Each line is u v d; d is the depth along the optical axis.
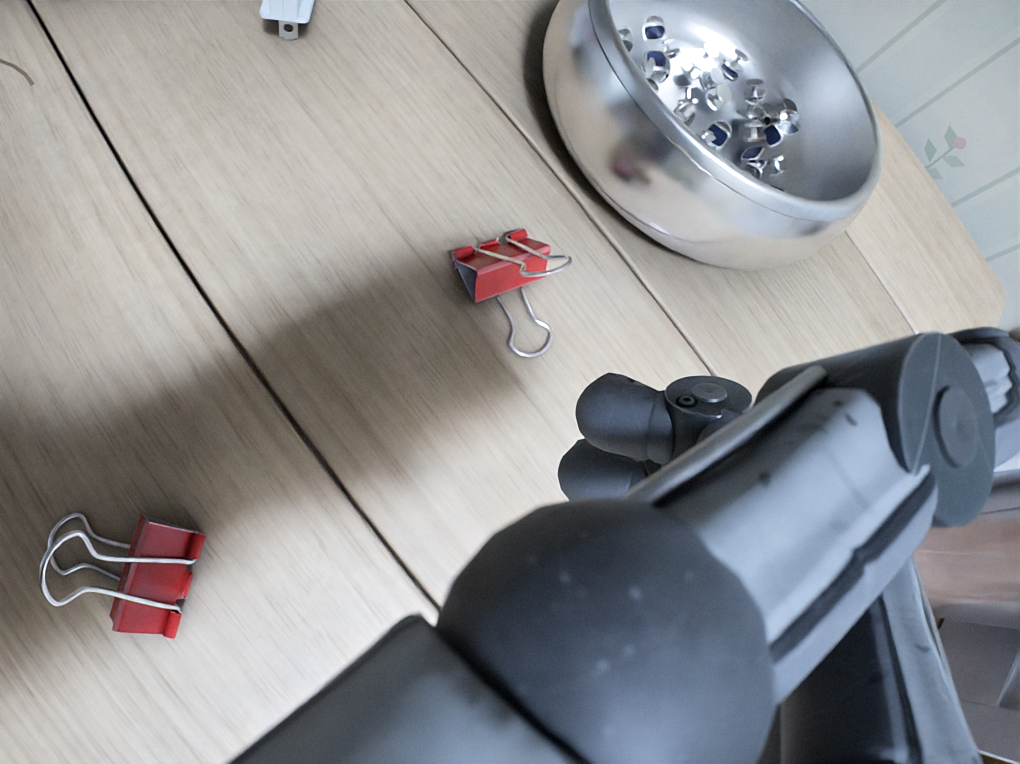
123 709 0.134
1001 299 0.345
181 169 0.181
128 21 0.188
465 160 0.220
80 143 0.171
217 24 0.201
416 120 0.218
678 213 0.203
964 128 0.333
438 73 0.229
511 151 0.229
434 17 0.237
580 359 0.213
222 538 0.157
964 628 1.163
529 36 0.252
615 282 0.228
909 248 0.314
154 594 0.137
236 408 0.168
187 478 0.158
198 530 0.155
